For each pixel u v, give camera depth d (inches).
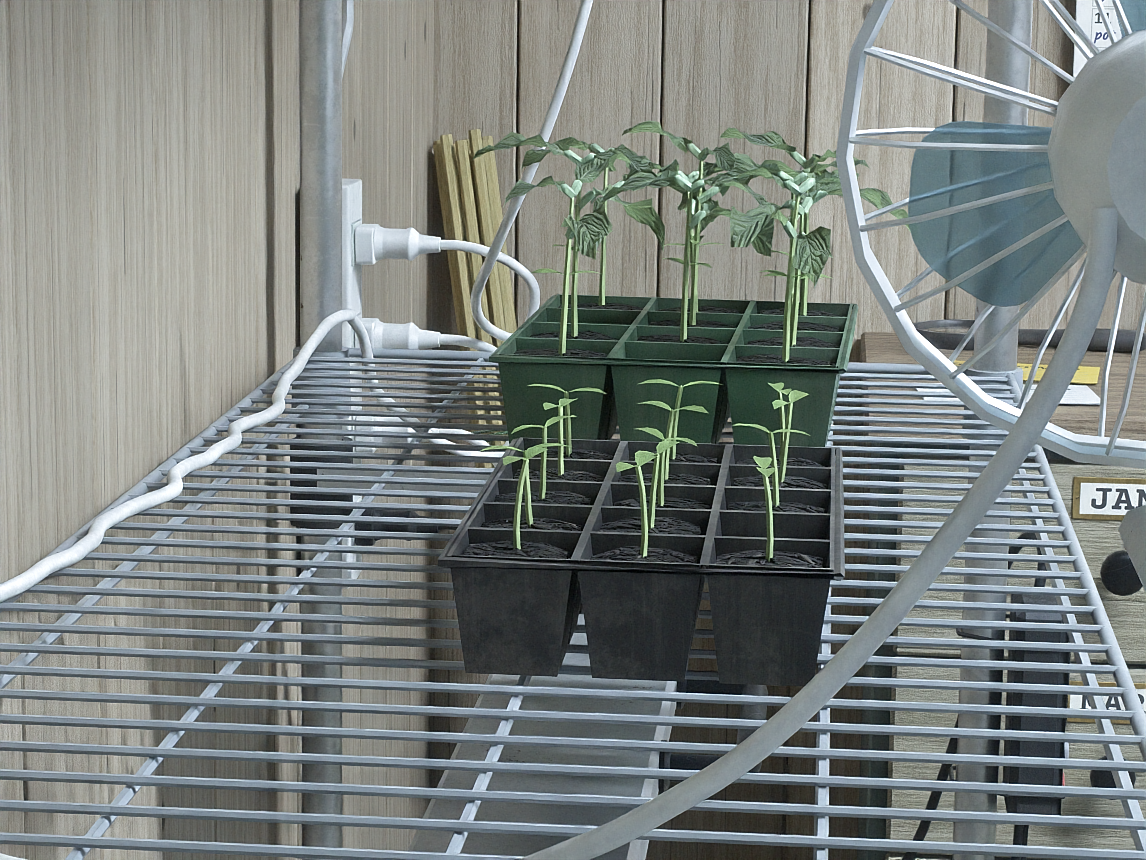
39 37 44.91
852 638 24.91
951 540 24.57
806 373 49.54
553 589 36.13
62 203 46.57
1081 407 75.83
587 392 50.19
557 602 36.18
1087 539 75.60
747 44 88.22
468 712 34.95
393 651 84.66
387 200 80.91
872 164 88.54
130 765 52.44
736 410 49.93
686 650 36.22
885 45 87.81
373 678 80.99
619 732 42.84
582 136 89.25
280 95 64.63
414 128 85.51
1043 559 43.95
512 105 89.28
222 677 36.34
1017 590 41.84
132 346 51.58
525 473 36.69
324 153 62.50
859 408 57.17
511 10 88.73
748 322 55.27
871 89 88.11
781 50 88.15
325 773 65.19
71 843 29.87
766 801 92.74
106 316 49.65
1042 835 77.25
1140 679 76.17
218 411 59.09
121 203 50.44
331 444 52.67
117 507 45.30
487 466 87.77
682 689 46.64
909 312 89.29
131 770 52.53
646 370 49.92
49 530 46.41
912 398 76.86
